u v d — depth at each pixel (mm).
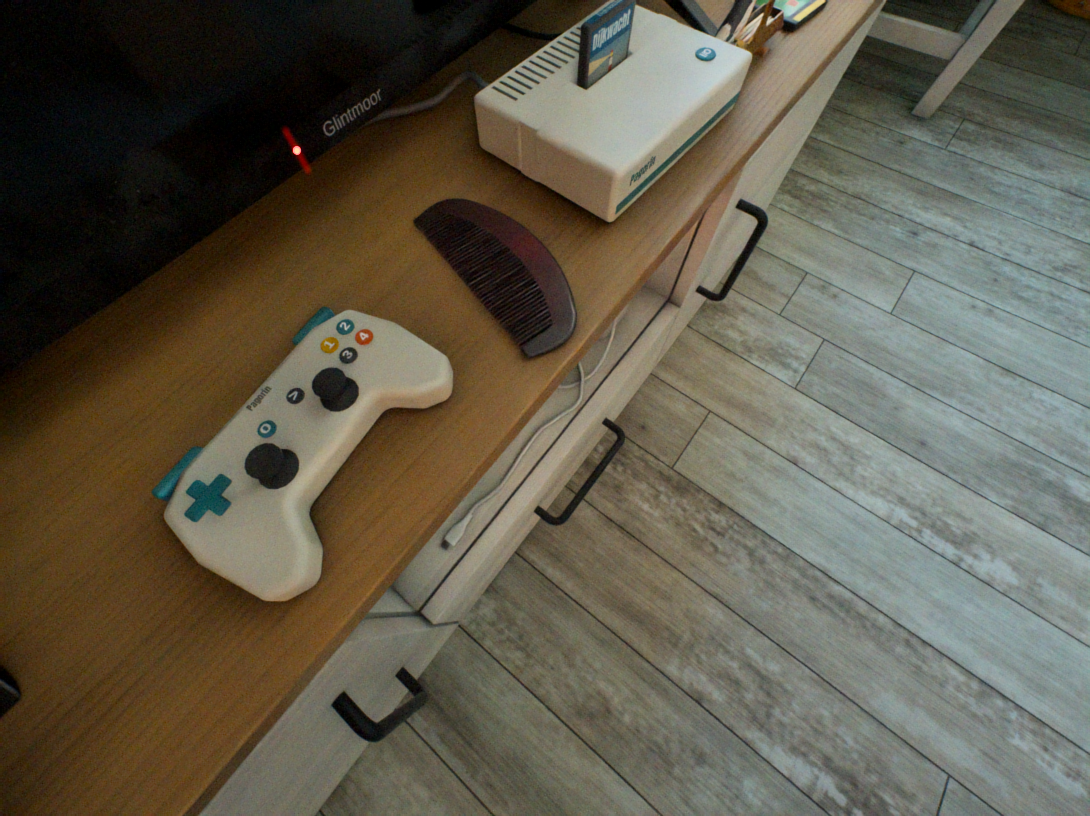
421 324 297
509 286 302
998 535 709
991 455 762
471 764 600
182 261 324
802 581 685
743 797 581
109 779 200
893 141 1091
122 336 297
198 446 242
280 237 332
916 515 723
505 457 493
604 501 742
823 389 819
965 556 697
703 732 609
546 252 312
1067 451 763
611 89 324
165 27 200
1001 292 900
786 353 852
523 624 668
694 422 797
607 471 763
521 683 638
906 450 768
